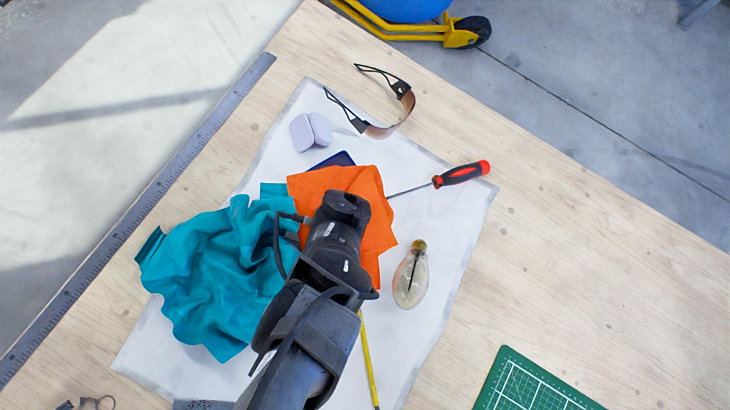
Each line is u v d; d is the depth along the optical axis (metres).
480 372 0.717
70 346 0.639
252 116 0.781
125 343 0.647
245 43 1.833
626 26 2.178
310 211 0.738
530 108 1.958
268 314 0.342
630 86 2.077
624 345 0.767
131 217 0.700
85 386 0.628
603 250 0.812
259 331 0.341
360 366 0.690
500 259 0.776
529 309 0.759
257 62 0.811
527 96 1.974
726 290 0.827
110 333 0.651
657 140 2.014
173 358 0.653
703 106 2.110
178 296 0.651
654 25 2.208
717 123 2.093
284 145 0.773
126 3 1.801
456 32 1.836
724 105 2.131
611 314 0.779
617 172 1.933
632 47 2.146
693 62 2.178
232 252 0.688
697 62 2.182
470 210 0.792
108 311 0.659
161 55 1.760
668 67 2.145
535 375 0.726
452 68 1.955
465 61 1.976
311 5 0.865
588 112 2.000
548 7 2.137
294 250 0.648
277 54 0.823
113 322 0.656
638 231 0.834
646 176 1.950
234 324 0.644
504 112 1.932
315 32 0.849
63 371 0.629
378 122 0.814
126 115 1.670
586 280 0.790
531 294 0.767
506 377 0.718
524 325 0.750
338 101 0.773
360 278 0.423
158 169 1.631
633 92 2.070
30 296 1.451
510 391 0.713
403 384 0.692
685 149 2.023
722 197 1.979
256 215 0.654
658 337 0.781
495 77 1.976
